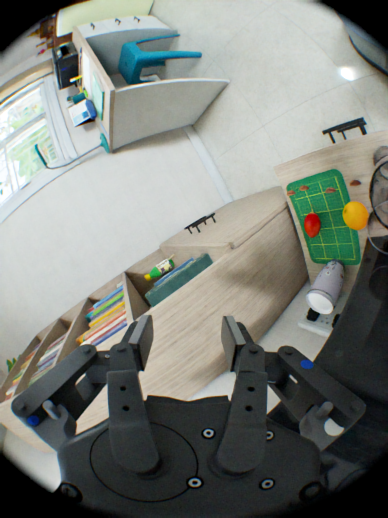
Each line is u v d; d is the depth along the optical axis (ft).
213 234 1.987
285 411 0.348
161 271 3.276
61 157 2.781
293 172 1.260
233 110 2.803
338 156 0.832
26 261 2.558
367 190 0.761
